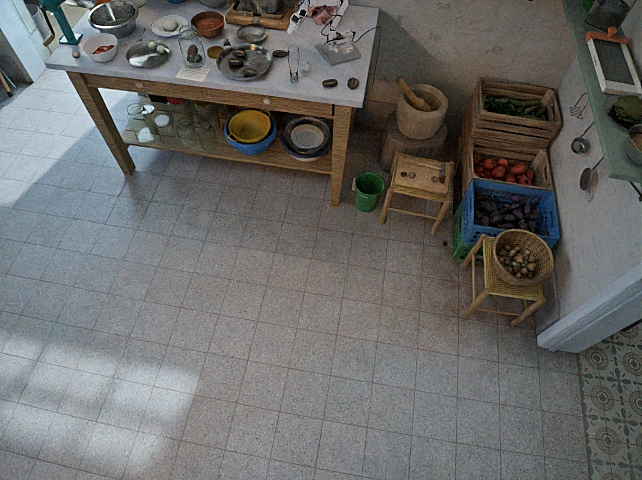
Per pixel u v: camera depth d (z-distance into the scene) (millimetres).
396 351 2136
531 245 2020
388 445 1910
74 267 2325
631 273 1520
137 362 2069
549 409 2004
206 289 2282
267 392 2017
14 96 3026
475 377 2078
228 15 2060
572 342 2041
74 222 2476
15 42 2860
